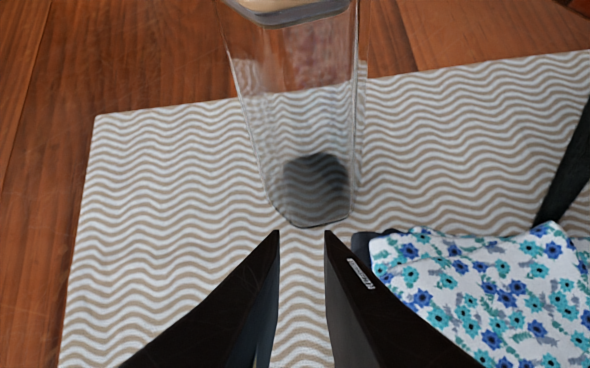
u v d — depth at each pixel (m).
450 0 0.479
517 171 0.371
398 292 0.291
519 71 0.421
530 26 0.449
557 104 0.399
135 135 0.431
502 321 0.286
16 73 0.494
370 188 0.375
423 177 0.377
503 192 0.363
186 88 0.456
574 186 0.285
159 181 0.402
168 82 0.463
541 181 0.364
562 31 0.442
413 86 0.426
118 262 0.366
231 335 0.080
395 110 0.414
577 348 0.277
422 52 0.447
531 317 0.288
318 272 0.345
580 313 0.288
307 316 0.330
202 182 0.397
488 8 0.468
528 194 0.360
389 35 0.463
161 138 0.426
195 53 0.480
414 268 0.300
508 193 0.362
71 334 0.342
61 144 0.436
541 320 0.287
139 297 0.351
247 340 0.087
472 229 0.348
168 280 0.354
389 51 0.452
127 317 0.344
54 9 0.542
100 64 0.486
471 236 0.343
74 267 0.368
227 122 0.428
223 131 0.423
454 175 0.375
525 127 0.390
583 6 1.512
